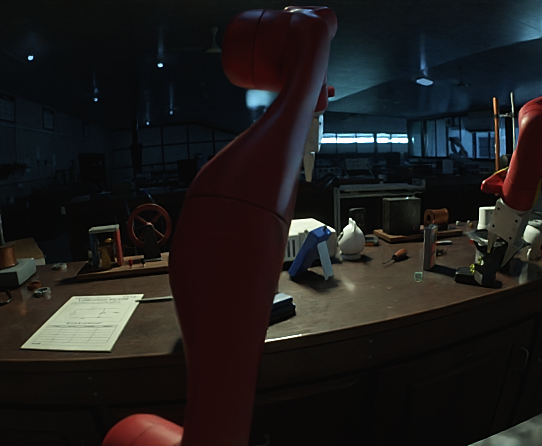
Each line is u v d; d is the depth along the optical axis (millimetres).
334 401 720
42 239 6145
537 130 492
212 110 12765
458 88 7450
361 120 16132
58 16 3024
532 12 3082
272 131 286
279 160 284
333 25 586
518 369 876
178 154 16433
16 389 567
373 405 748
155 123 15118
